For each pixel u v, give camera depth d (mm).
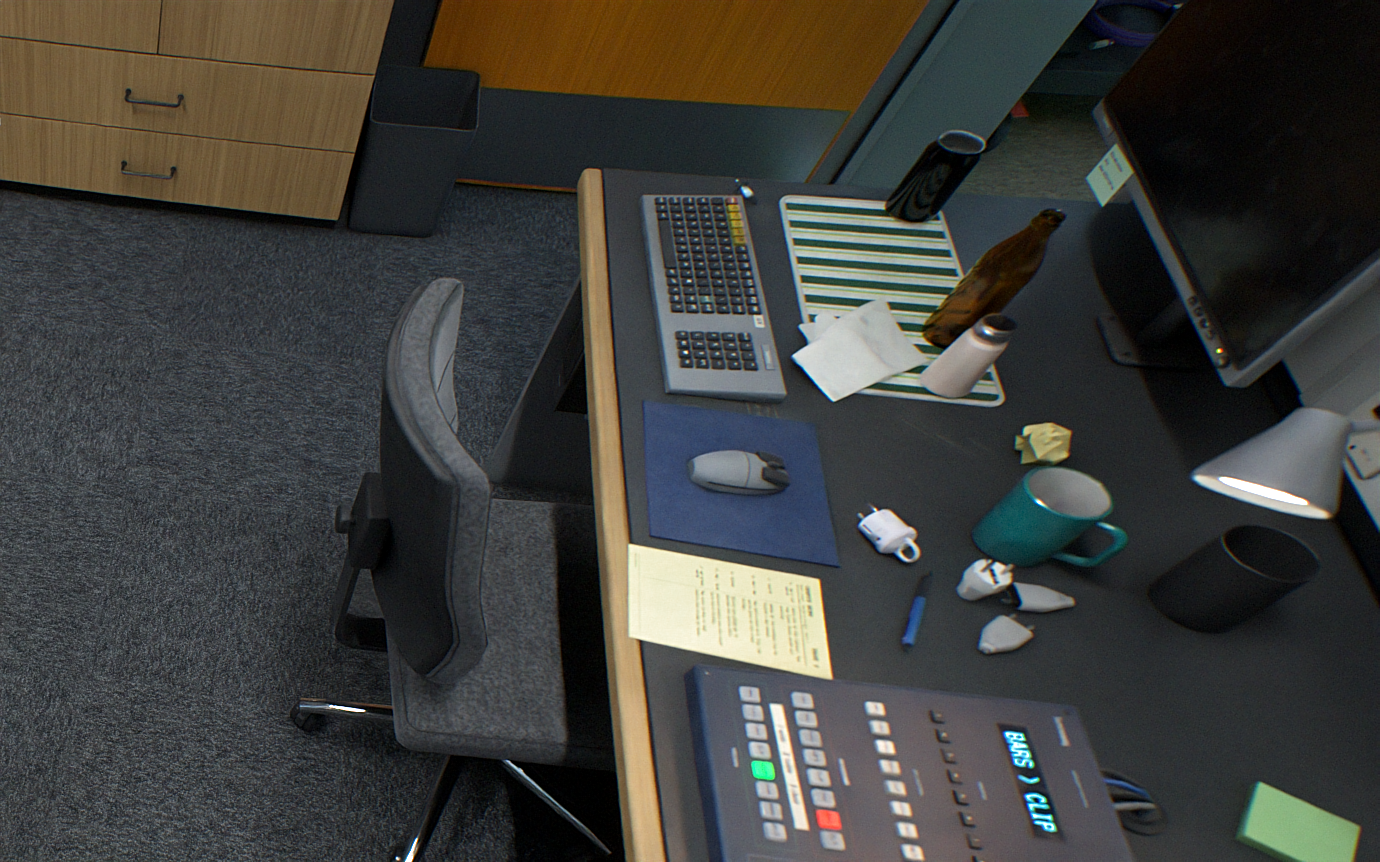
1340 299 1315
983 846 1208
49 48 2765
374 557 1625
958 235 1833
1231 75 1507
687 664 1391
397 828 2060
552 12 2768
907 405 1631
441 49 2877
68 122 2905
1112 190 1650
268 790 2102
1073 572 1467
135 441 2613
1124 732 1342
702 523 1511
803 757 1279
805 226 1848
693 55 2789
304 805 2085
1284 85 1432
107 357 2775
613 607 1442
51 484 2538
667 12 2727
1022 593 1432
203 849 2036
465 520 1332
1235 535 1395
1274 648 1405
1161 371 1660
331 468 2561
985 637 1400
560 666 1712
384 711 2066
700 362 1659
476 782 2113
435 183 2882
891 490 1544
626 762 1321
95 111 2866
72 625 2316
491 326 2823
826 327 1680
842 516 1520
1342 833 1266
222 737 2165
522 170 3079
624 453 1587
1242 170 1459
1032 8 2674
